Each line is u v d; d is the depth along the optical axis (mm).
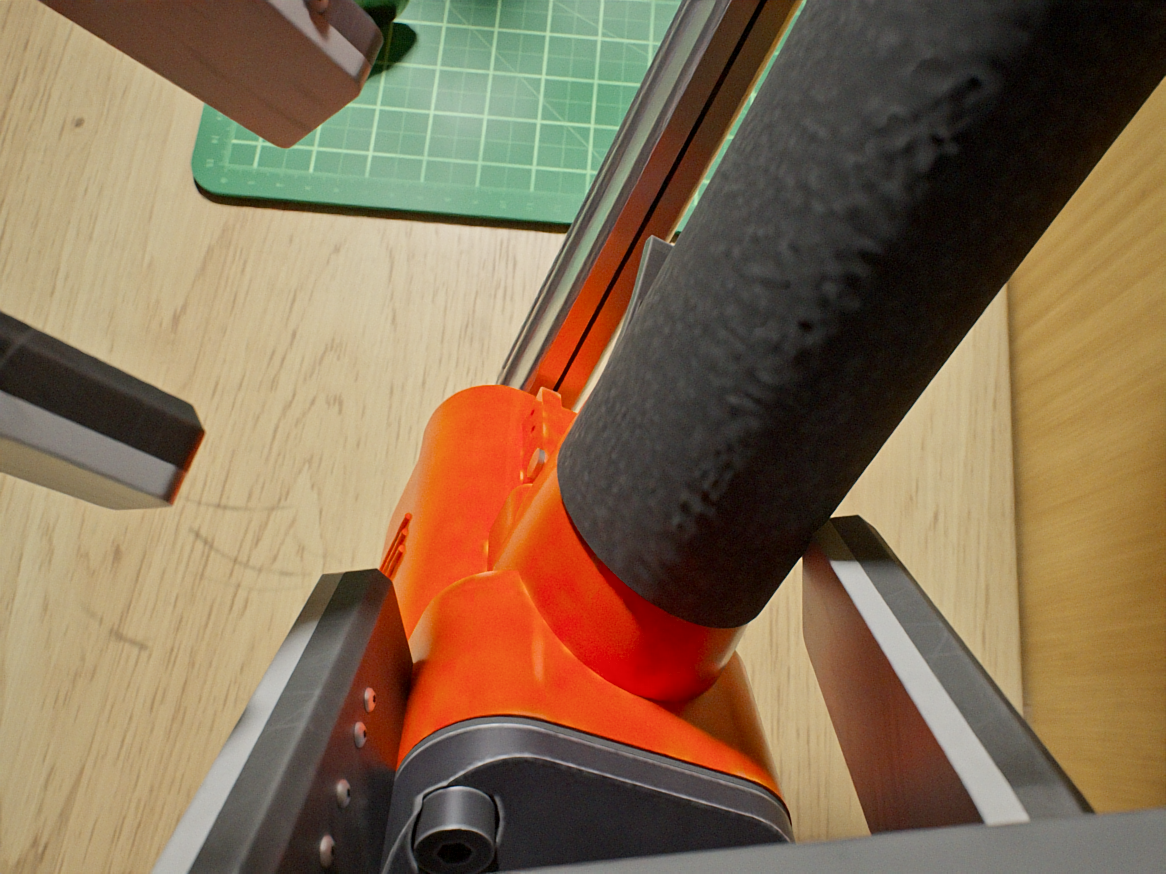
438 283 391
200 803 74
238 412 369
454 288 390
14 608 341
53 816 320
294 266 390
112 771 325
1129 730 285
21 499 354
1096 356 329
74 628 340
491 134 410
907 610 90
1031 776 67
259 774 77
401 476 363
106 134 407
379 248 395
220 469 361
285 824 73
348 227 397
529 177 404
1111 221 330
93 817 320
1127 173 324
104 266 387
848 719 101
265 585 347
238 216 397
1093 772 301
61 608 342
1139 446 297
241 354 377
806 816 330
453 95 415
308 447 365
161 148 406
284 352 378
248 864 68
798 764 335
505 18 430
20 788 322
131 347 376
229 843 70
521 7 433
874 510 367
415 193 399
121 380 72
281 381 374
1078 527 327
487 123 412
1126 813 50
